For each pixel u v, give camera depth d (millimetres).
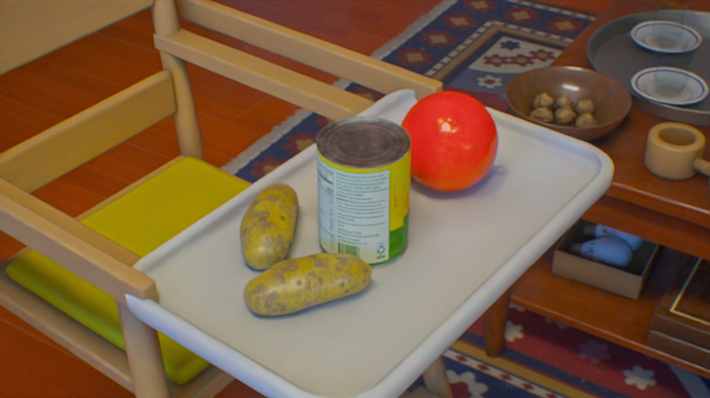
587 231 1783
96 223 1152
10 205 871
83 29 1112
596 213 1478
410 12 2909
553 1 2958
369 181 783
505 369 1740
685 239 1418
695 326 1522
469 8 2902
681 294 1581
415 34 2769
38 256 1104
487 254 849
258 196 865
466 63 2640
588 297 1678
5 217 870
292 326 780
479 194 920
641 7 1860
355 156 792
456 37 2761
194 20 1219
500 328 1716
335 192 798
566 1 2957
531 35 2767
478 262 841
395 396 719
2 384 1733
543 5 2909
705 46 1723
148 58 2698
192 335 756
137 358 885
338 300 804
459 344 1791
